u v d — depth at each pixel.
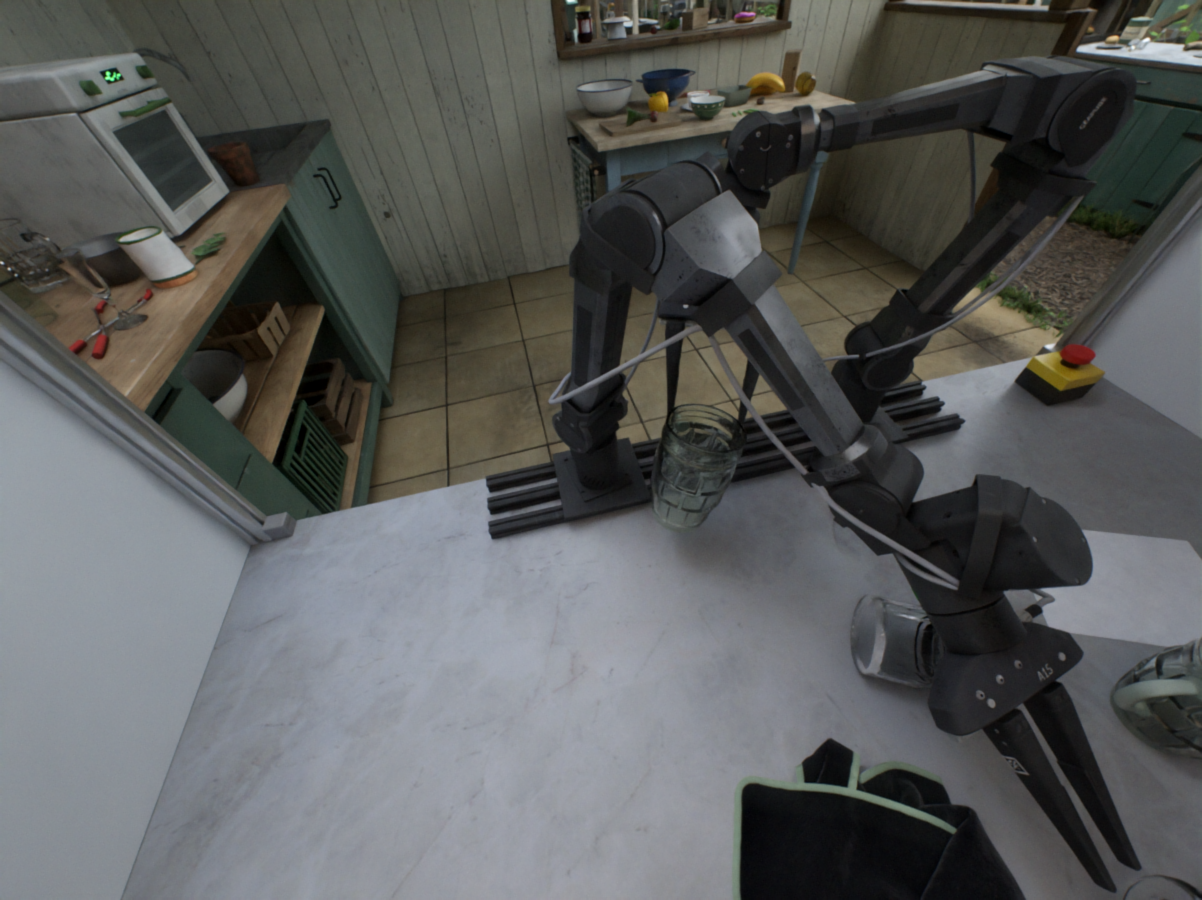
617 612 0.552
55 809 0.374
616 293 0.399
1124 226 2.558
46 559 0.407
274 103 1.968
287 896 0.400
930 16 2.114
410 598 0.584
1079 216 2.710
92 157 0.963
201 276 0.962
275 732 0.489
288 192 1.401
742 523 0.624
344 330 1.725
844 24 2.304
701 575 0.576
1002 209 0.466
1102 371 0.699
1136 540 0.565
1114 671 0.471
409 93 2.060
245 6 1.753
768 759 0.441
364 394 1.858
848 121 0.403
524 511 0.665
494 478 0.689
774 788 0.424
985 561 0.297
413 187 2.324
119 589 0.463
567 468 0.680
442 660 0.528
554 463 0.690
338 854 0.416
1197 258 0.629
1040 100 0.372
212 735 0.492
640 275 0.321
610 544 0.617
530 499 0.658
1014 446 0.680
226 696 0.518
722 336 2.207
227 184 1.432
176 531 0.543
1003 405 0.739
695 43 2.201
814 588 0.554
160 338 0.793
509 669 0.516
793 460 0.360
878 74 2.453
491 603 0.571
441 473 1.730
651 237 0.296
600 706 0.483
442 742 0.471
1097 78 0.363
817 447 0.345
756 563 0.582
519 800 0.434
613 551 0.609
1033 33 1.754
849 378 0.640
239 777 0.463
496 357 2.226
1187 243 0.635
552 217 2.606
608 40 2.214
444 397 2.043
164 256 0.902
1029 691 0.319
